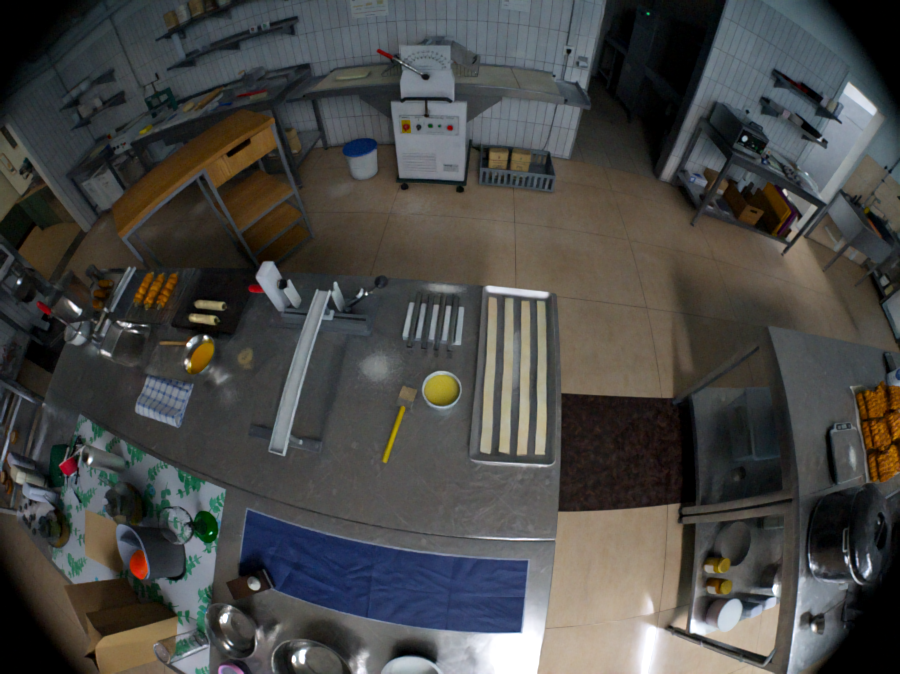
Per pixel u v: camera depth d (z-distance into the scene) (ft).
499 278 6.897
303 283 3.403
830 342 2.943
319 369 2.922
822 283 7.209
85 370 2.827
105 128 7.493
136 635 1.096
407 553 2.168
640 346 6.095
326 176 8.851
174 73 6.444
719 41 4.460
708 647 2.235
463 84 5.816
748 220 7.288
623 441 5.191
